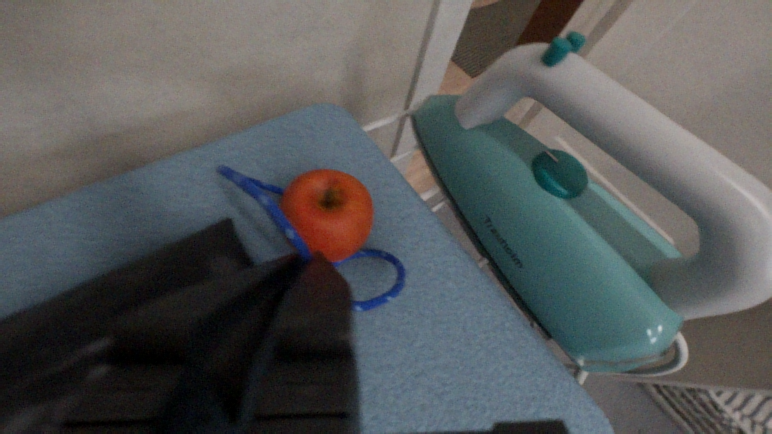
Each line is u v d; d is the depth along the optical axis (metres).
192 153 0.224
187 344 0.066
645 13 0.814
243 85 0.282
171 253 0.167
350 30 0.309
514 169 0.208
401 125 0.538
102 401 0.059
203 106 0.273
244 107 0.302
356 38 0.323
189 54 0.231
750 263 0.135
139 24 0.198
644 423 1.029
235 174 0.135
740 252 0.136
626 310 0.174
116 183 0.202
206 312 0.073
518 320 0.211
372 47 0.348
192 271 0.165
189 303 0.078
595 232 0.189
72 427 0.055
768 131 0.748
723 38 0.731
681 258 0.172
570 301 0.193
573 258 0.186
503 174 0.212
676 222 1.014
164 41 0.214
